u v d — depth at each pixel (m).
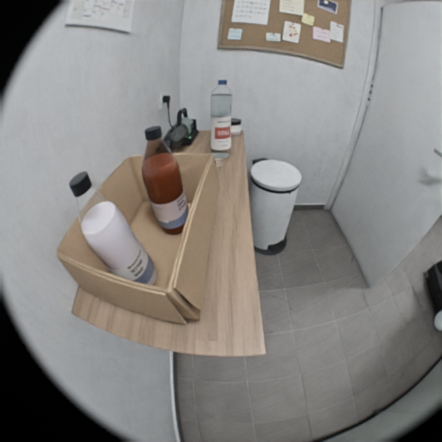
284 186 0.923
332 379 0.541
